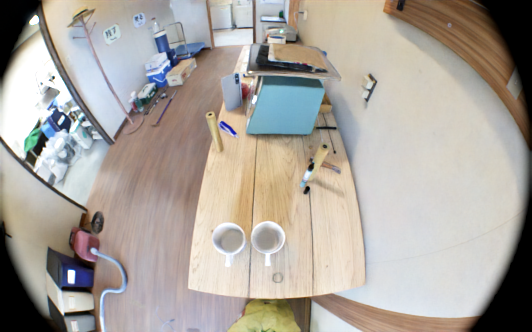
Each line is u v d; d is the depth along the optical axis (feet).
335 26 1.858
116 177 4.339
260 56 1.326
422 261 0.565
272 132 1.953
